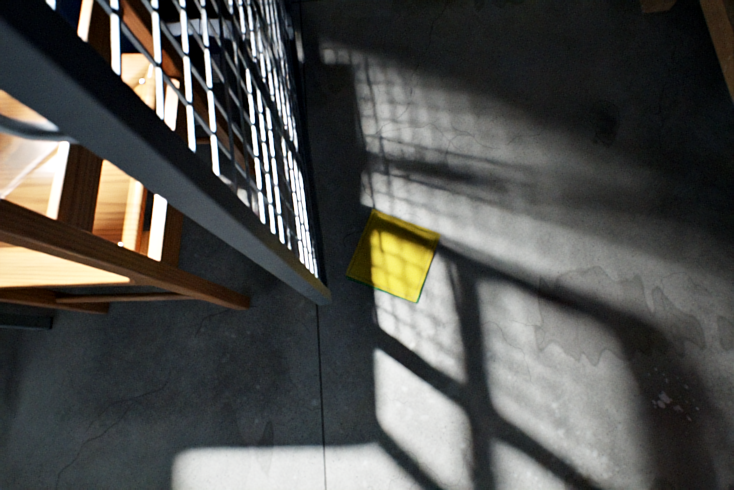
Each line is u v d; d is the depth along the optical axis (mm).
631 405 1004
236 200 412
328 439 1012
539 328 1057
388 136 1210
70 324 1110
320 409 1030
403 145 1200
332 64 1278
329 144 1211
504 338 1054
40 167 724
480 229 1128
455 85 1242
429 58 1269
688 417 992
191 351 1079
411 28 1298
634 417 997
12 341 1105
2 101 760
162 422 1039
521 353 1043
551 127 1194
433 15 1306
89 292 1130
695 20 1260
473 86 1238
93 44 563
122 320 1107
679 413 996
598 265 1090
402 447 1001
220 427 1030
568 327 1054
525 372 1032
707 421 990
